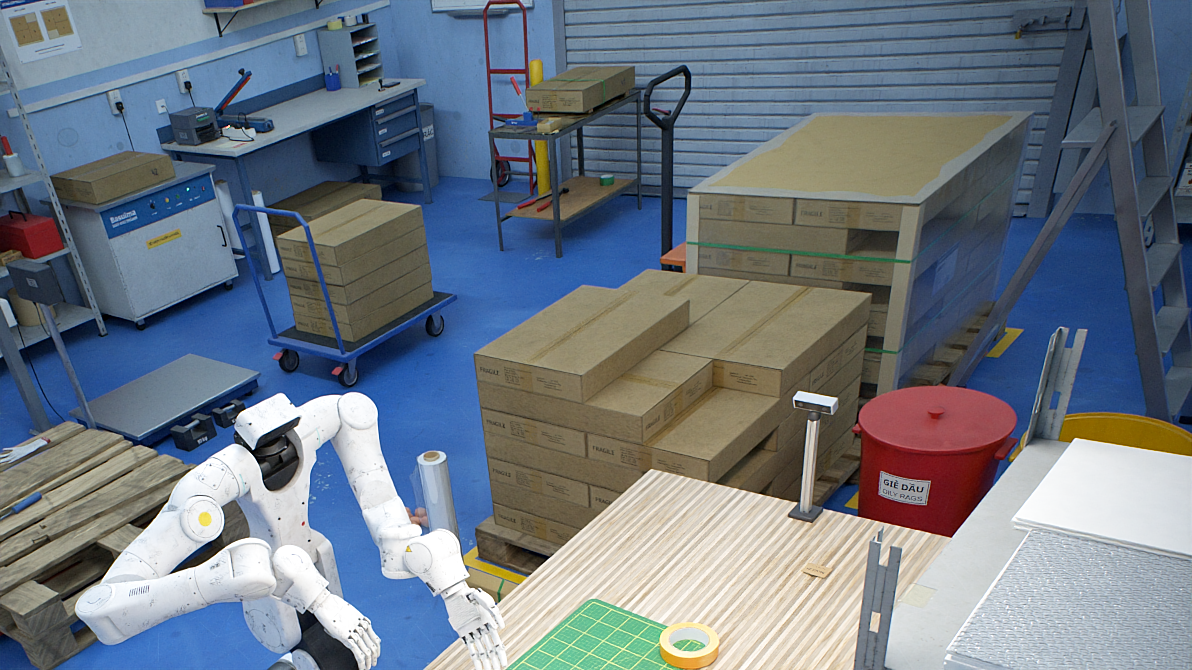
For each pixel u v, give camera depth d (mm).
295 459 2262
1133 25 3521
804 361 3387
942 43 5772
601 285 6093
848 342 3622
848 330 3587
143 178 6227
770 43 6312
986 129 4226
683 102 4728
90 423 5135
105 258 6255
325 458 4821
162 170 6304
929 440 3160
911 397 3385
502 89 7737
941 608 1373
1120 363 4477
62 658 3782
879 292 4118
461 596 1947
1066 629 1254
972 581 1409
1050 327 4833
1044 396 1635
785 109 6445
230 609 3924
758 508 2530
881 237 4041
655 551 2443
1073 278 5208
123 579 2016
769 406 3303
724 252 4249
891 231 4074
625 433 3240
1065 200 3502
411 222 5447
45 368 6210
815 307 3618
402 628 3679
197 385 5436
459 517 4236
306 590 1950
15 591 3728
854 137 4428
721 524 2496
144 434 5050
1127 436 3147
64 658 3788
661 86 6864
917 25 5808
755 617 2198
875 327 4011
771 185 4101
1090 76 5268
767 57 6362
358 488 2313
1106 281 5125
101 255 6265
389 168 8461
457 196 7985
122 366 6085
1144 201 3531
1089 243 5512
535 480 3614
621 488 3373
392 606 3796
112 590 1970
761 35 6321
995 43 5627
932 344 4319
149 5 6589
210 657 3697
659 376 3366
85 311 6477
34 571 3784
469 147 8196
